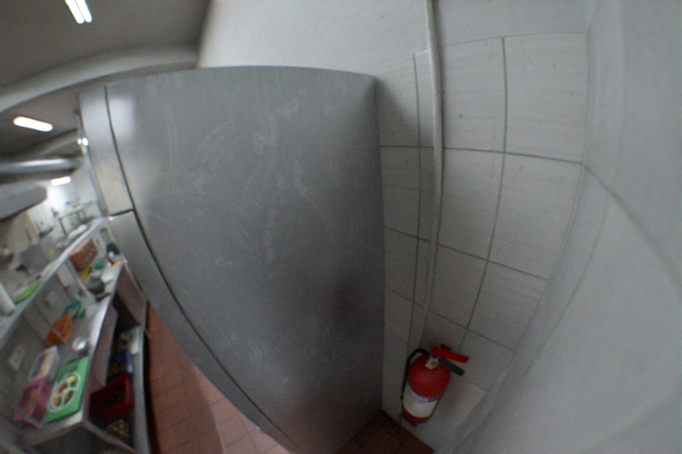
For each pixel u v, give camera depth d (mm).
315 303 564
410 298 711
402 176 576
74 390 540
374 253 690
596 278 123
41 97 957
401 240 659
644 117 63
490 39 290
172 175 285
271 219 426
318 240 522
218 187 341
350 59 551
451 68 372
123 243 250
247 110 340
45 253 2098
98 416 751
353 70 560
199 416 1211
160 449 879
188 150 293
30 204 1713
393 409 1154
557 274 292
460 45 336
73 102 1819
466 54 336
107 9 792
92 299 1330
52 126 2017
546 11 193
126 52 1477
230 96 313
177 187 294
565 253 275
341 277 610
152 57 1710
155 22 1296
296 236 476
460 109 396
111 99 191
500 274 443
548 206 324
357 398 928
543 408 113
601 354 73
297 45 689
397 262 703
